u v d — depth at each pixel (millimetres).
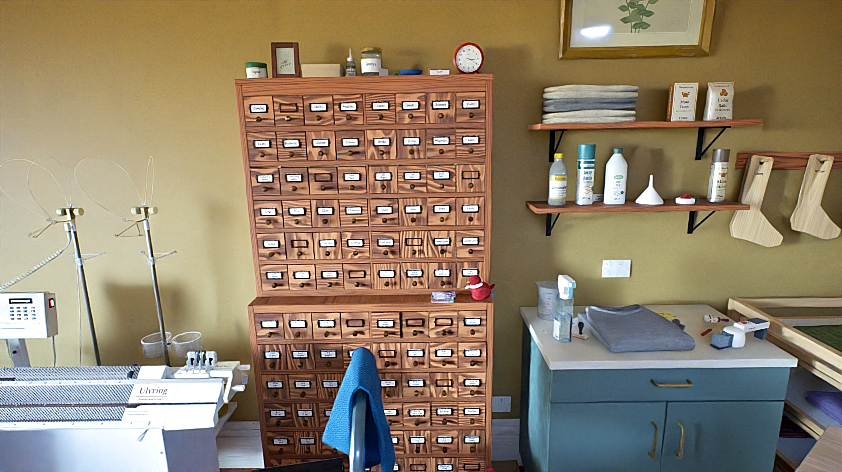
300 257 1752
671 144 1818
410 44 1747
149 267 1952
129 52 1764
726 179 1723
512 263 1931
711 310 1887
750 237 1835
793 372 2026
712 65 1752
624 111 1609
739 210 1814
